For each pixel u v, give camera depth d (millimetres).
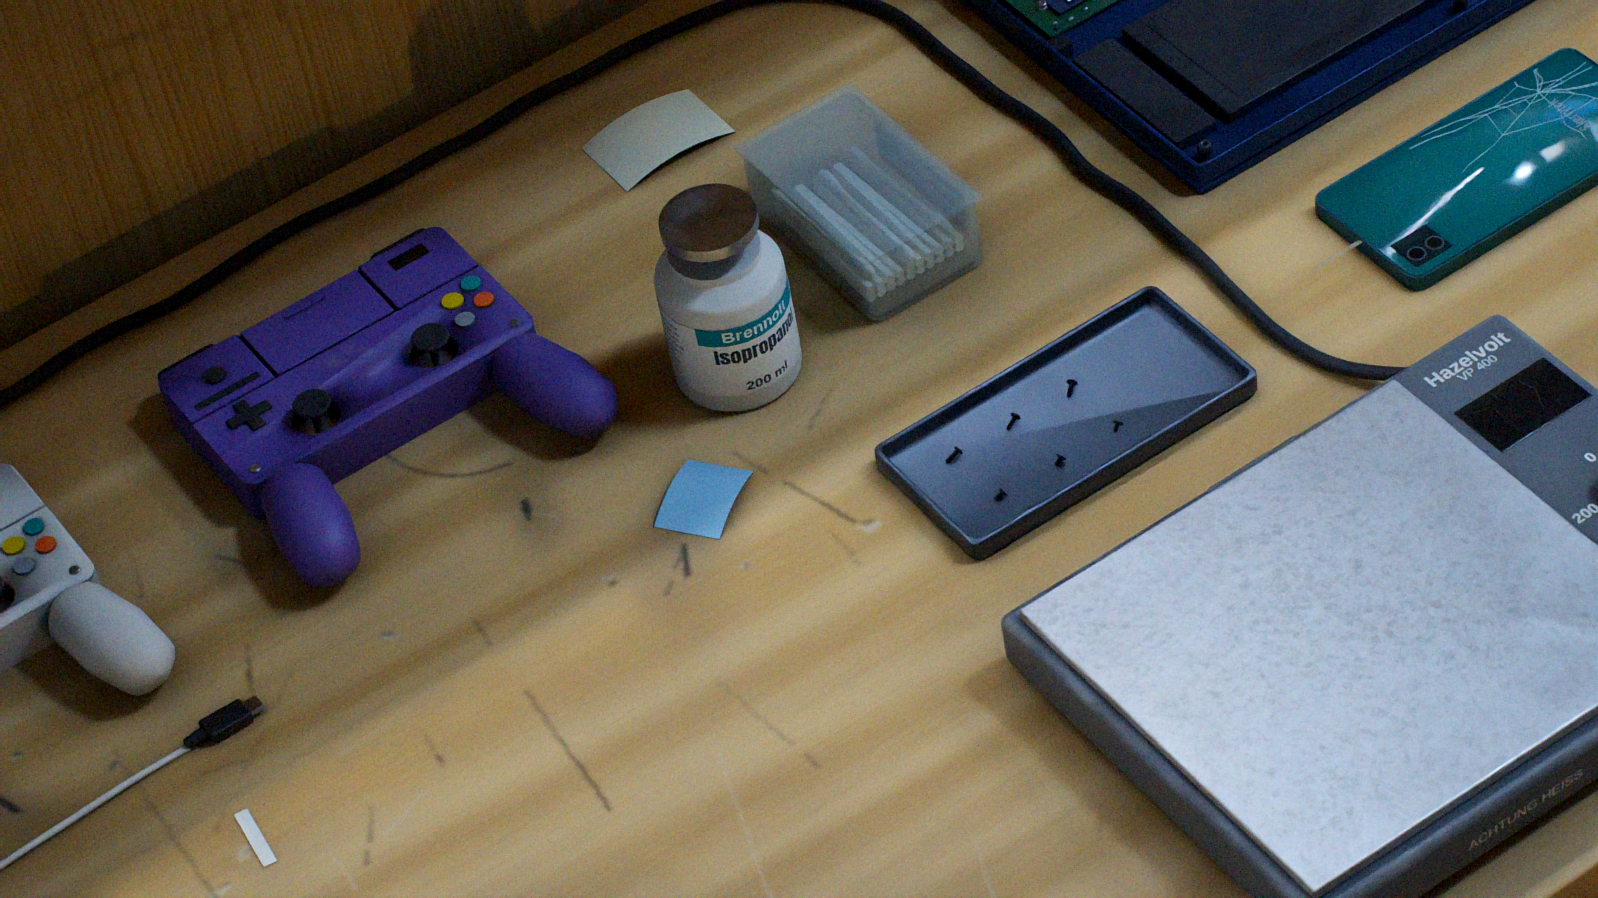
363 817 1679
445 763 1693
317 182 1950
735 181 1912
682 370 1802
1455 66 1900
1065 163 1891
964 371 1808
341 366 1827
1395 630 1622
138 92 1891
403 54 1970
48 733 1733
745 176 1913
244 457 1796
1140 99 1891
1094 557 1723
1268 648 1624
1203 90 1890
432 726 1708
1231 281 1815
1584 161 1834
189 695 1737
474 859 1656
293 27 1922
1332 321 1799
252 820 1685
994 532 1724
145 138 1909
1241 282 1823
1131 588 1655
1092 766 1647
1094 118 1909
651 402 1820
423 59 1979
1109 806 1632
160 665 1722
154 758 1716
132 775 1711
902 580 1728
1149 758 1603
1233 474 1700
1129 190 1863
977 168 1896
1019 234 1862
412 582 1765
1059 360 1800
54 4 1836
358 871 1660
